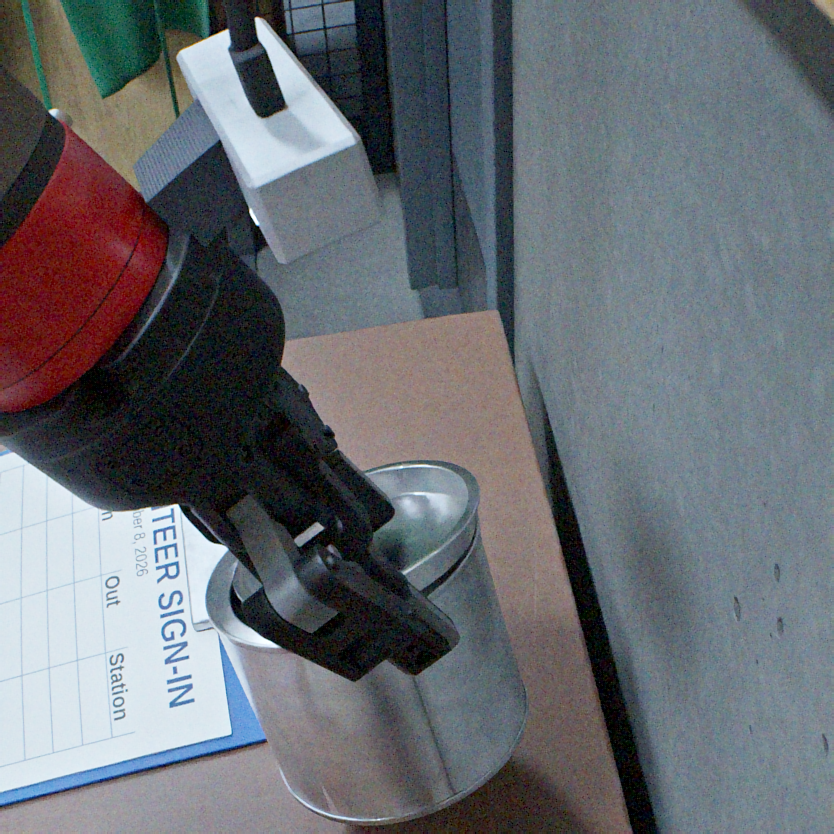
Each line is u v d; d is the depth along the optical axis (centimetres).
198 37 138.3
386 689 40.3
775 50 23.6
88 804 51.7
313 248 23.5
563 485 67.7
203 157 23.4
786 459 30.1
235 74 24.1
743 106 26.7
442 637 38.3
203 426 27.2
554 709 54.1
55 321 23.3
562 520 70.4
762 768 37.6
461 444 61.4
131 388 25.3
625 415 48.2
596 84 40.9
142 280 24.5
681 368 38.3
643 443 46.0
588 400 55.6
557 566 57.7
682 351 37.8
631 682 57.4
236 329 26.8
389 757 42.2
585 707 54.2
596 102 41.6
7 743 52.6
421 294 174.2
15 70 133.2
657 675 51.2
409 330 65.7
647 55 33.5
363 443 61.5
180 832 51.2
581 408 57.8
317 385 63.6
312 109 22.4
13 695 53.9
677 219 34.9
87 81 139.4
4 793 51.6
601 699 67.2
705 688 43.2
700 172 31.5
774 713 35.3
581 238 49.8
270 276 177.1
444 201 159.0
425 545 41.0
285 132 22.2
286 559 29.3
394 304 173.1
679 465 41.1
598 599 62.7
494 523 59.0
